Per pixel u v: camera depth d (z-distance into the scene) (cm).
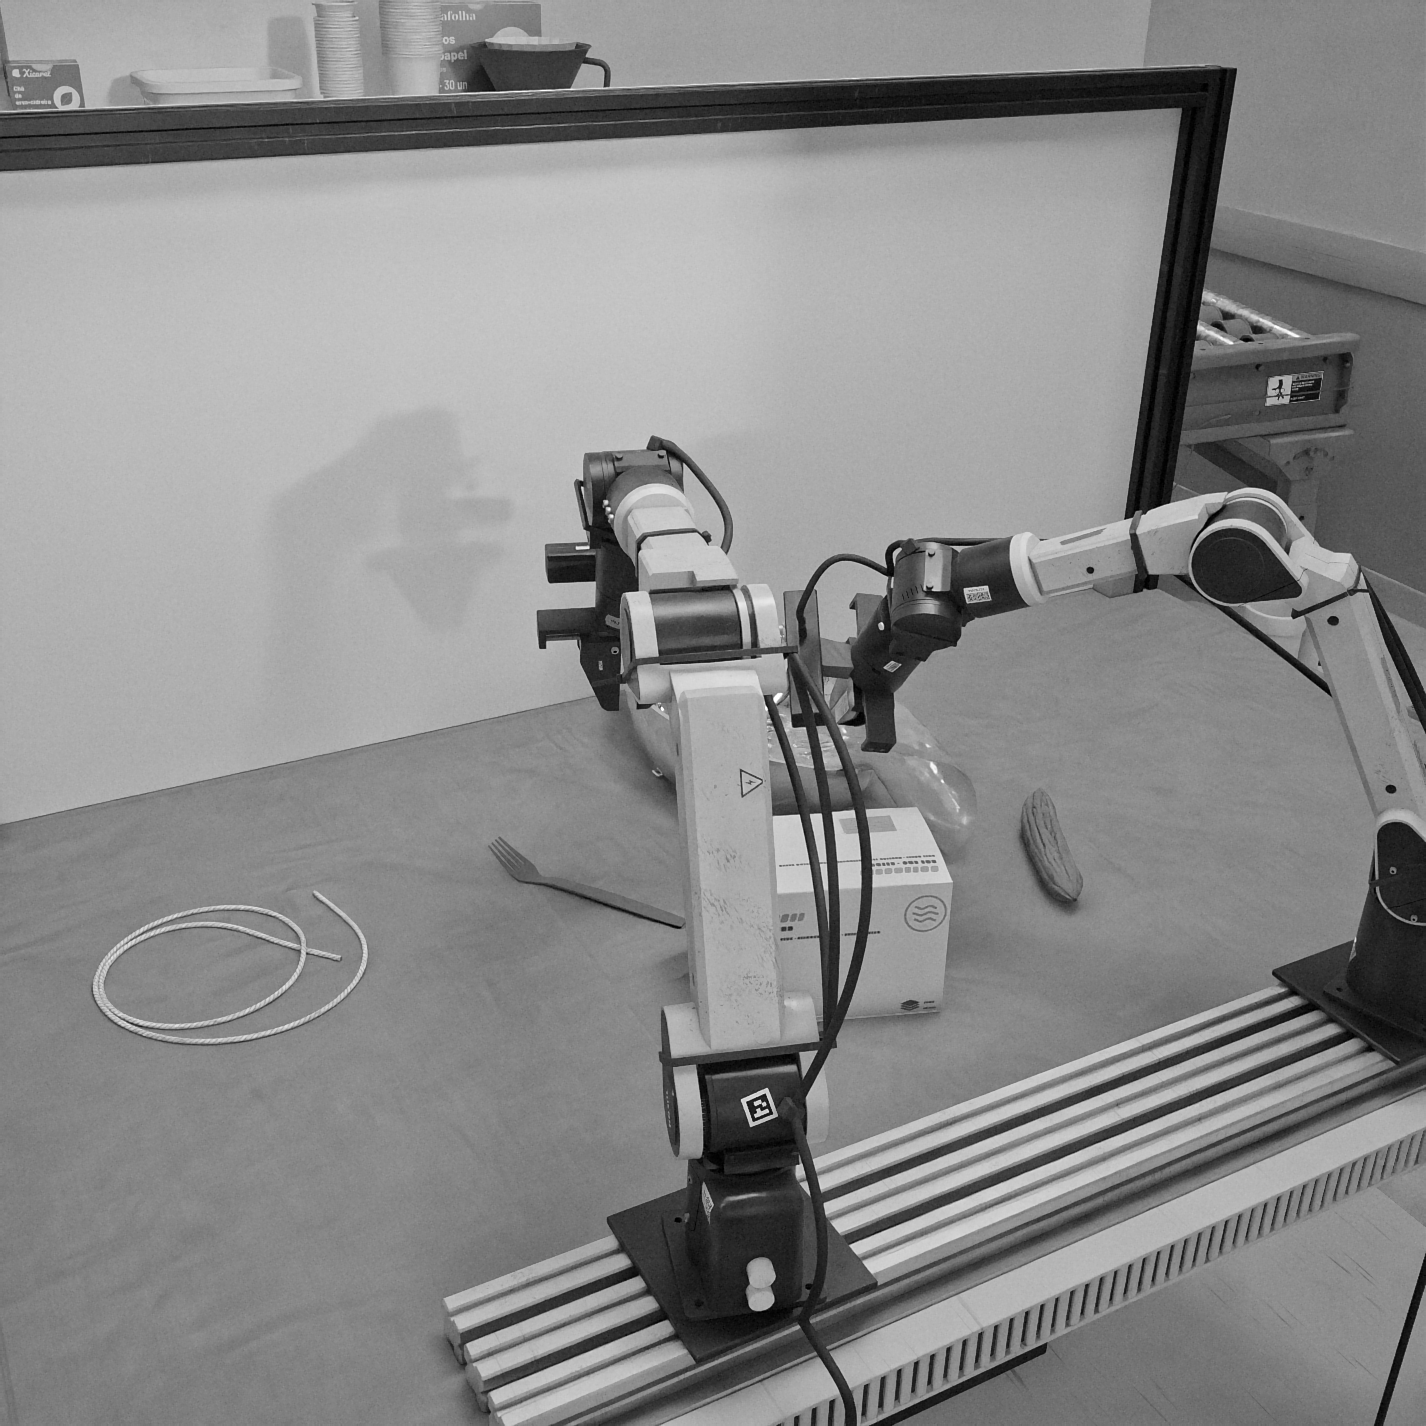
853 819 132.4
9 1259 105.5
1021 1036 128.0
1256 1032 126.9
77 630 149.4
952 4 229.7
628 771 165.2
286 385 149.3
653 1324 100.1
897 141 169.5
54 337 138.0
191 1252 106.3
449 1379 97.6
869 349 178.8
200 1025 126.9
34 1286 103.5
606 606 127.0
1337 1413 167.4
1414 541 403.9
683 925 140.8
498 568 167.9
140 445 145.2
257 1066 123.1
